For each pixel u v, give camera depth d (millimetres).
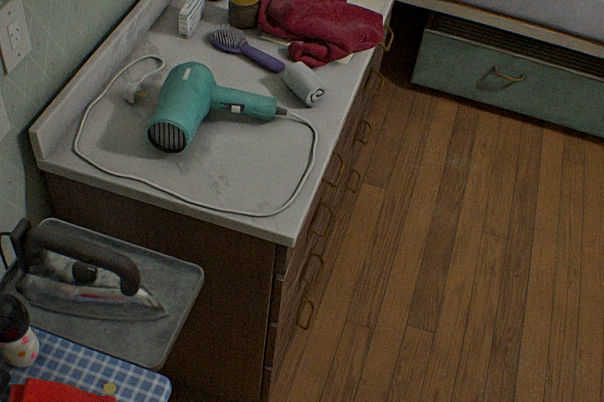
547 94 2623
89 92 1323
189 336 1570
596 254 2352
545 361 2051
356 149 2144
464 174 2549
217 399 1882
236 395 1725
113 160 1243
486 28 2867
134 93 1326
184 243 1303
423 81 2764
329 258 2238
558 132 2762
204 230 1253
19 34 1092
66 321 1047
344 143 1737
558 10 2393
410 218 2382
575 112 2640
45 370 962
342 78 1457
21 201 1271
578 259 2329
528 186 2540
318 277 1661
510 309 2168
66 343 994
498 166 2595
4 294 878
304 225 1373
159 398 954
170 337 1048
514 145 2682
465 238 2346
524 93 2654
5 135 1154
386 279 2203
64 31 1243
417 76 2755
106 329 1046
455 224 2383
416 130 2683
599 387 2005
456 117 2758
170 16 1550
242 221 1179
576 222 2443
